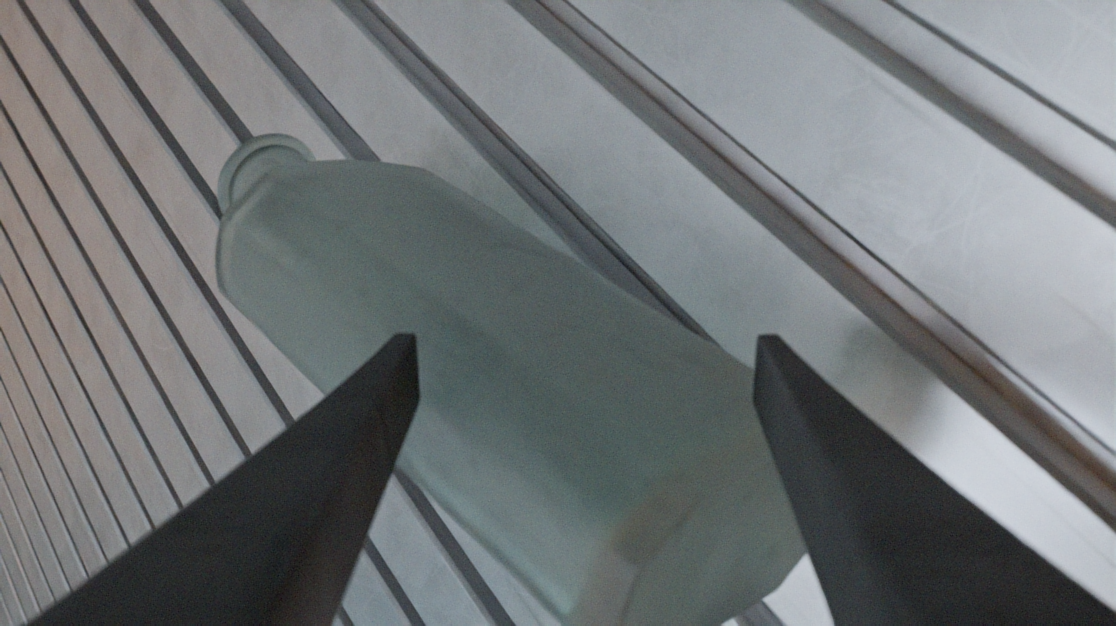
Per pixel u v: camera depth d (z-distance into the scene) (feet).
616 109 0.706
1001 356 0.528
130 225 1.428
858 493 0.355
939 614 0.285
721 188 0.649
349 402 0.439
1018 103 0.540
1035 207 0.505
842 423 0.413
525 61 0.769
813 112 0.590
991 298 0.527
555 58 0.744
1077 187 0.500
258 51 1.082
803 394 0.444
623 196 0.712
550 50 0.747
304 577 0.325
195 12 1.179
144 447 1.519
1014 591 0.296
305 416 0.424
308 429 0.411
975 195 0.526
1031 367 0.517
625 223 0.714
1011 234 0.515
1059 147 0.528
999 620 0.282
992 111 0.551
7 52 1.773
